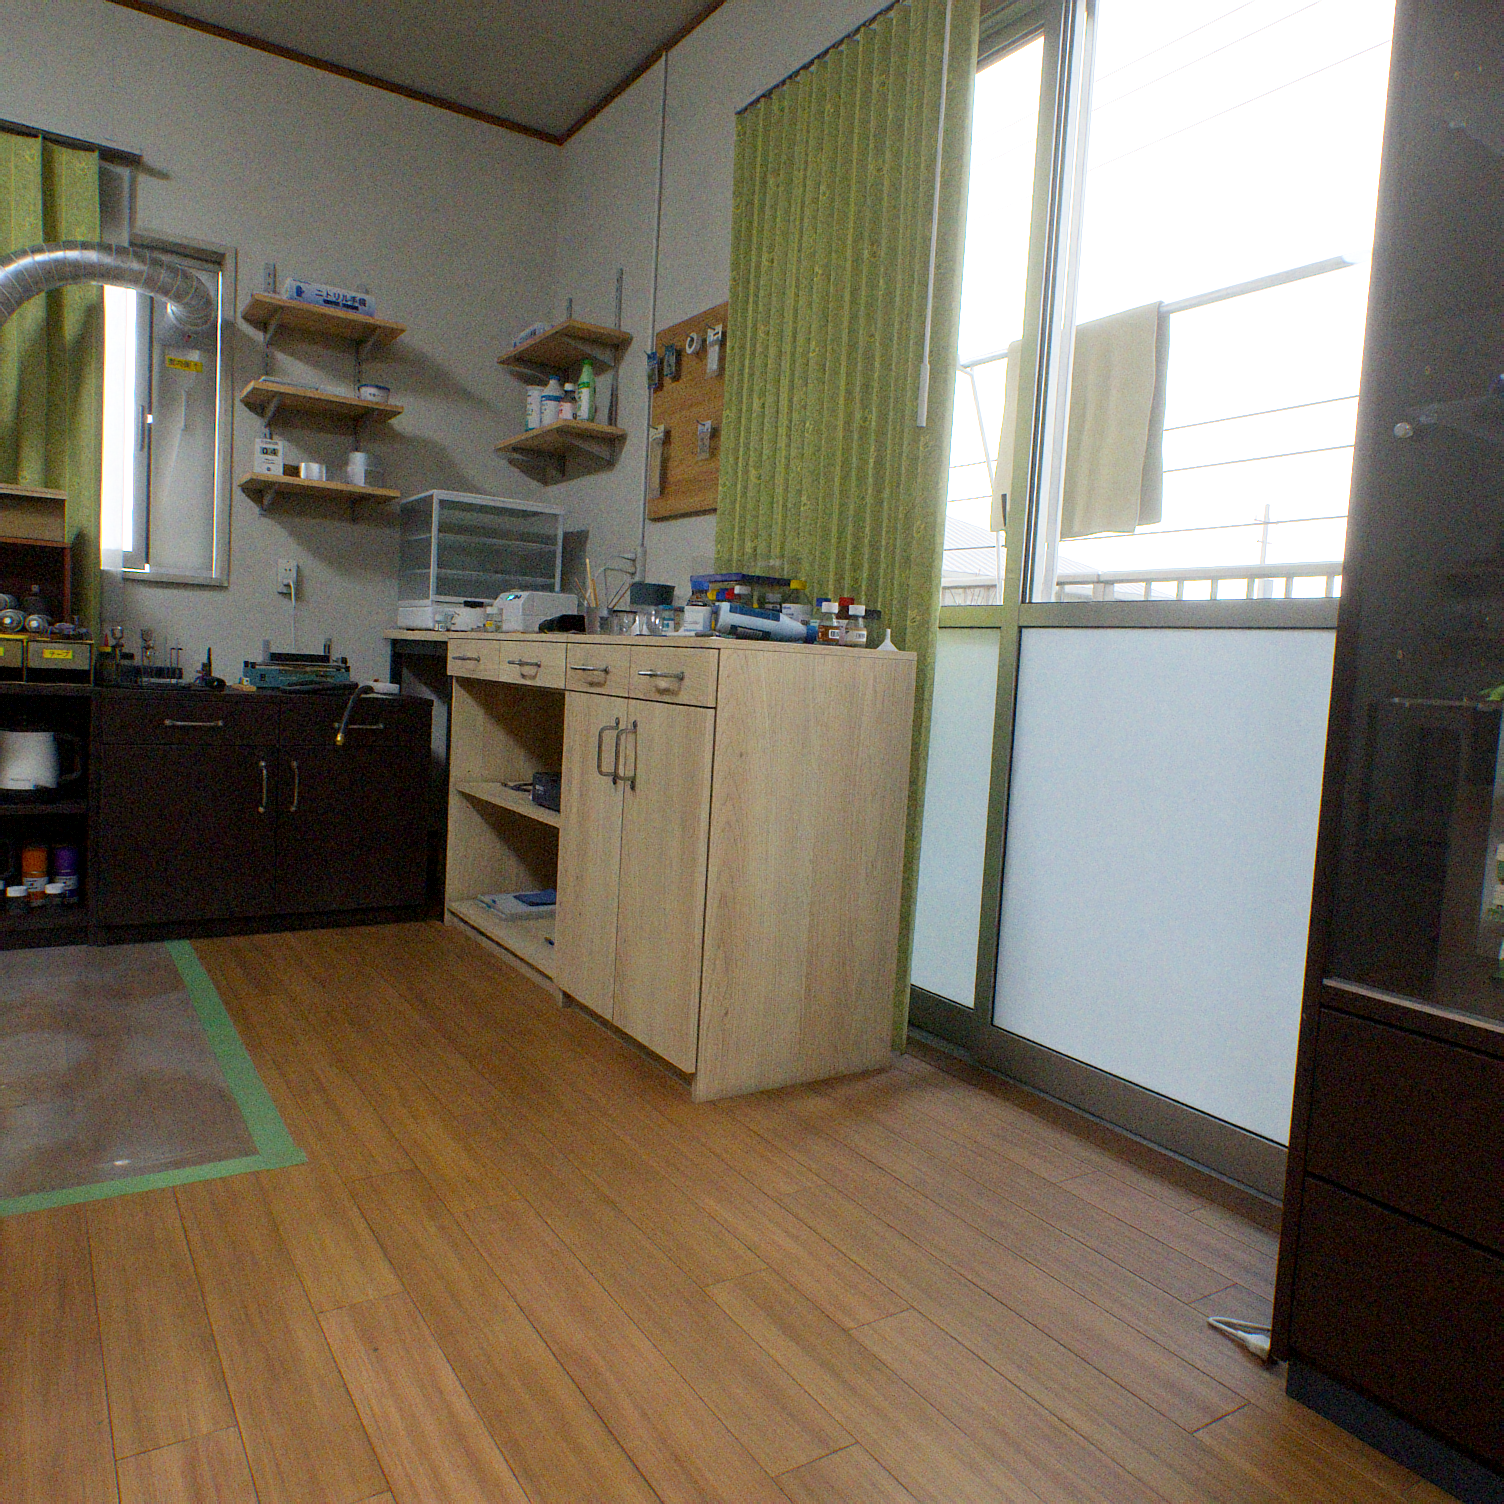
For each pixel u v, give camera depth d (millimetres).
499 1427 1083
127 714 2600
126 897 2634
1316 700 1621
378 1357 1179
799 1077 2016
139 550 3199
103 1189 1497
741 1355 1218
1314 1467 1092
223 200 3157
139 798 2630
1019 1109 1958
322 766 2846
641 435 3176
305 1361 1166
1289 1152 1181
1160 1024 1838
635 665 2059
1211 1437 1128
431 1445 1054
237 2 2981
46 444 2911
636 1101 1897
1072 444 3161
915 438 2129
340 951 2708
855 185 2269
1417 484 1168
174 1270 1318
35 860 2691
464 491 3600
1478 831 1308
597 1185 1589
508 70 3252
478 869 3045
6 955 2521
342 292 3135
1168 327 2954
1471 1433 1032
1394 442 1137
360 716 2885
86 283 2784
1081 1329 1303
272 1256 1360
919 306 2110
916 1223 1532
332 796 2866
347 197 3331
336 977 2497
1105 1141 1838
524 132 3588
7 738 2587
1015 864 2107
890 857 2085
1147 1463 1085
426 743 2984
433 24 3033
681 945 1909
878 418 2211
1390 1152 1094
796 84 2467
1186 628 1800
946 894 2313
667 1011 1949
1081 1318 1326
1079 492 3129
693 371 2894
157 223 3076
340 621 3431
